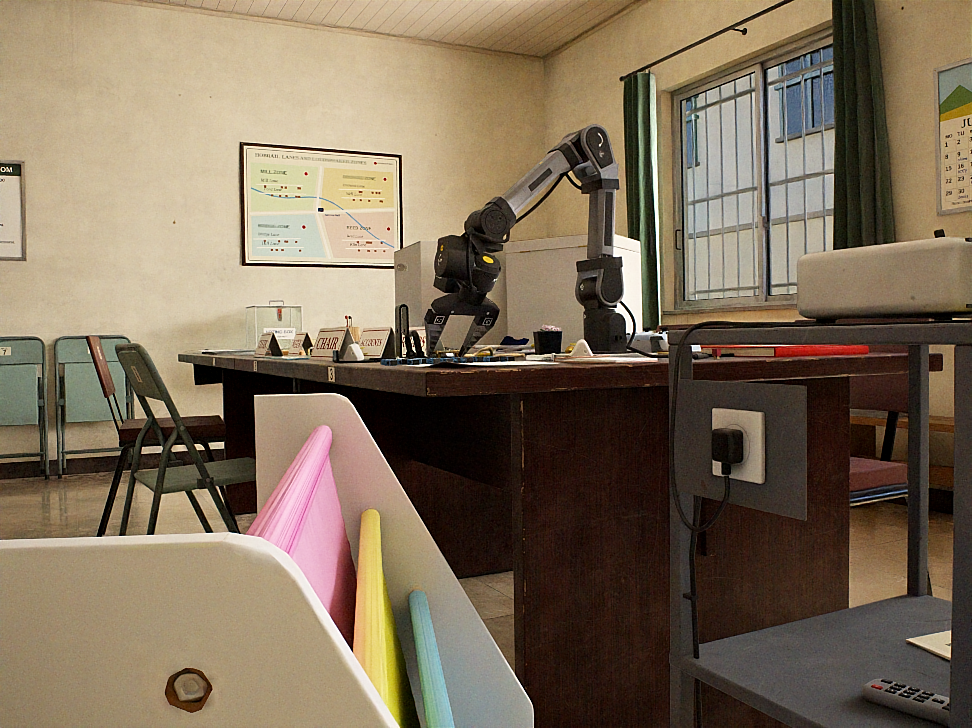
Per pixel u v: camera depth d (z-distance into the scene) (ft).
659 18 17.244
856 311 3.235
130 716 0.705
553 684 4.329
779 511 3.125
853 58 12.502
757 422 3.178
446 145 20.331
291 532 1.330
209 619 0.712
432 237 20.209
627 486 4.514
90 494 14.485
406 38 19.804
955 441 2.483
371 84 19.461
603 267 5.226
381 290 19.659
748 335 3.253
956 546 2.485
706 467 3.487
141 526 11.885
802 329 3.009
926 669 3.430
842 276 3.279
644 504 4.567
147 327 17.384
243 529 11.643
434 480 8.933
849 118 12.481
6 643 0.690
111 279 17.055
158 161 17.418
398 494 2.764
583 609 4.403
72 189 16.693
